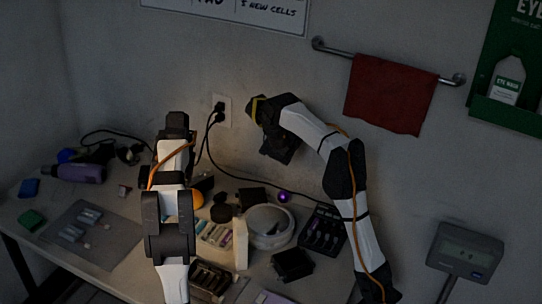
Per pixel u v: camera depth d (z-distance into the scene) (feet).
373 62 3.758
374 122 4.061
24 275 4.896
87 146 5.366
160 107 5.230
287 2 3.907
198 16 4.321
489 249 4.261
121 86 5.282
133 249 4.146
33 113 5.157
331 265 4.263
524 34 3.268
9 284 5.504
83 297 6.479
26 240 4.039
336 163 3.275
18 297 5.732
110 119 5.694
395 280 5.370
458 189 4.347
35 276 5.999
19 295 5.744
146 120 5.443
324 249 4.296
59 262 3.919
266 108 3.664
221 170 5.017
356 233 3.525
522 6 3.151
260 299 3.749
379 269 3.637
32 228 4.175
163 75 4.937
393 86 3.815
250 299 3.857
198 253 4.207
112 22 4.773
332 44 4.001
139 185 4.802
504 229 4.388
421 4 3.493
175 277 2.672
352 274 4.199
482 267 4.399
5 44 4.381
